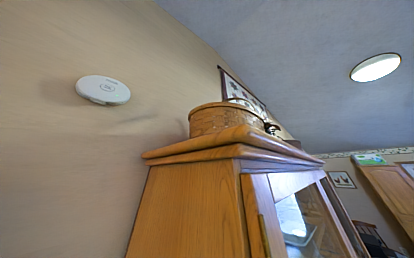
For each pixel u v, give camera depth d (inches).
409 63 47.34
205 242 6.02
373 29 41.26
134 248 9.69
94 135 12.54
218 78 43.42
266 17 43.40
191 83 29.64
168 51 28.69
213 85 37.94
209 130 12.32
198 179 8.21
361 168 86.47
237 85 53.17
